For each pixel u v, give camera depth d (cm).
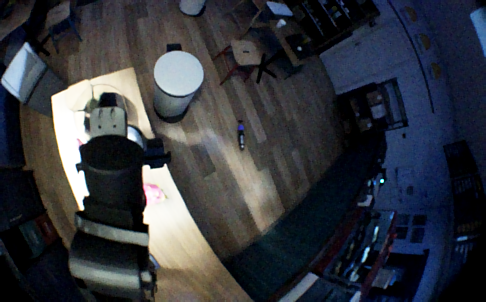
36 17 71.9
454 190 41.2
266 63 215.0
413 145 194.1
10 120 45.9
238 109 197.6
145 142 24.8
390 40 186.4
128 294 5.3
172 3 185.6
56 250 47.1
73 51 112.2
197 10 190.1
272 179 198.9
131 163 11.0
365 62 248.8
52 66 96.1
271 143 210.0
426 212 146.7
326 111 293.1
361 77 267.6
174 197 52.6
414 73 165.3
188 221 52.4
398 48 178.5
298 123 243.5
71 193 90.5
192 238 51.1
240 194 174.4
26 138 68.7
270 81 234.2
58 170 88.0
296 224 158.4
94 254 6.0
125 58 144.6
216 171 168.1
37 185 67.5
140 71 151.0
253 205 178.5
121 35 145.0
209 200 156.9
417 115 178.5
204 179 160.1
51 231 57.8
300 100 258.5
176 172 148.7
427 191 159.2
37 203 55.4
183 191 147.2
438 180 135.7
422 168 175.6
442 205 113.4
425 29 113.6
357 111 276.6
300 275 85.4
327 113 293.5
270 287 84.4
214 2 221.9
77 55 115.0
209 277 48.3
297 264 99.7
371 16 183.4
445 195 111.4
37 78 51.1
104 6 135.5
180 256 46.6
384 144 236.9
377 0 169.6
